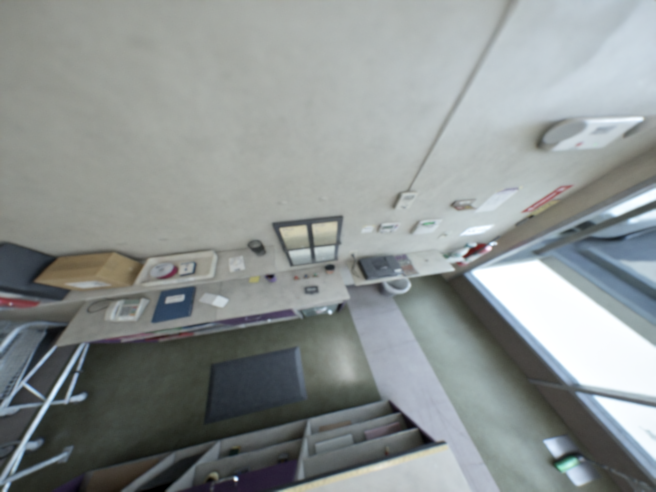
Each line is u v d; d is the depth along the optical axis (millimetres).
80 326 1185
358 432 1178
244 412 1507
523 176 906
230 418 1485
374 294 2258
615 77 550
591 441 1344
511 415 1505
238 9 330
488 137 666
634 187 945
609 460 1273
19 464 1315
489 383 1651
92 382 1644
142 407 1529
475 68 470
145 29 332
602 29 443
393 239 1306
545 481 1273
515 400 1571
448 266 1500
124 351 1815
